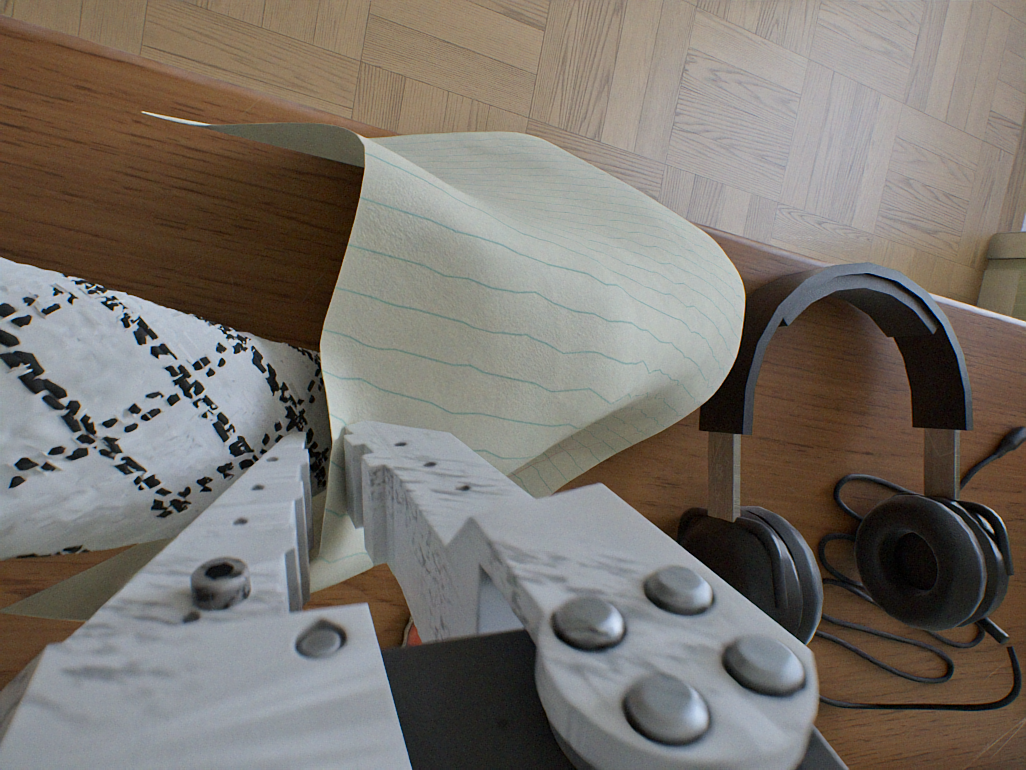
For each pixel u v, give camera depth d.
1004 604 0.464
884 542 0.371
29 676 0.056
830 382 0.369
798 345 0.356
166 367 0.105
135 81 0.224
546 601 0.061
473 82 1.058
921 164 1.471
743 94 1.261
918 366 0.371
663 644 0.056
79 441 0.098
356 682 0.056
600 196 0.245
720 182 1.269
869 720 0.424
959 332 0.406
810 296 0.315
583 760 0.052
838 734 0.414
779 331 0.350
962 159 1.519
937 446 0.367
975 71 1.496
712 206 1.270
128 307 0.102
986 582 0.331
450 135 0.271
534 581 0.063
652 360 0.167
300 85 0.961
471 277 0.127
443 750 0.055
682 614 0.060
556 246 0.146
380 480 0.108
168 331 0.106
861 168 1.403
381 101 1.008
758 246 0.337
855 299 0.353
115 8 0.863
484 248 0.127
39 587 0.234
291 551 0.084
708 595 0.061
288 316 0.253
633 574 0.065
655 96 1.189
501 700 0.060
